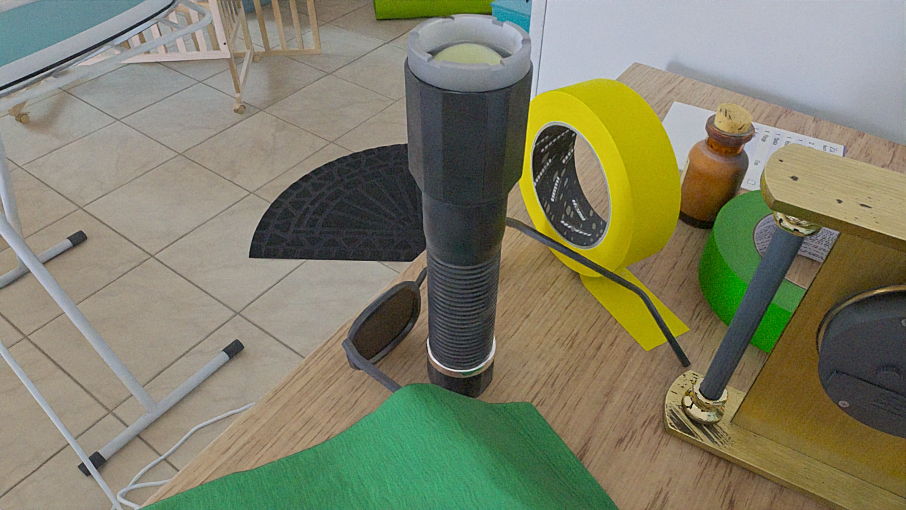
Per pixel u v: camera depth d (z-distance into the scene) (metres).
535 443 0.309
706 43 0.623
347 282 1.566
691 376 0.342
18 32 0.528
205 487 0.294
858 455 0.292
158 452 1.220
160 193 1.808
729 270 0.363
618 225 0.346
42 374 1.342
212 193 1.814
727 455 0.309
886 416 0.251
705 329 0.375
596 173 0.489
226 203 1.783
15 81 0.538
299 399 0.333
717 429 0.318
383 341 0.348
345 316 1.485
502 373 0.348
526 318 0.378
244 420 0.323
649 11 0.638
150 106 2.159
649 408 0.334
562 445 0.314
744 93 0.628
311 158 1.954
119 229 1.690
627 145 0.328
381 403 0.332
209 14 0.667
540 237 0.378
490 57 0.215
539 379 0.346
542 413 0.330
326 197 1.800
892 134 0.570
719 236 0.383
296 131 2.065
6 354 0.672
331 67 2.398
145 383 1.335
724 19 0.600
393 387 0.296
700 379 0.321
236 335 1.435
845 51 0.555
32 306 1.482
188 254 1.626
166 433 1.248
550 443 0.313
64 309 1.166
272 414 0.326
